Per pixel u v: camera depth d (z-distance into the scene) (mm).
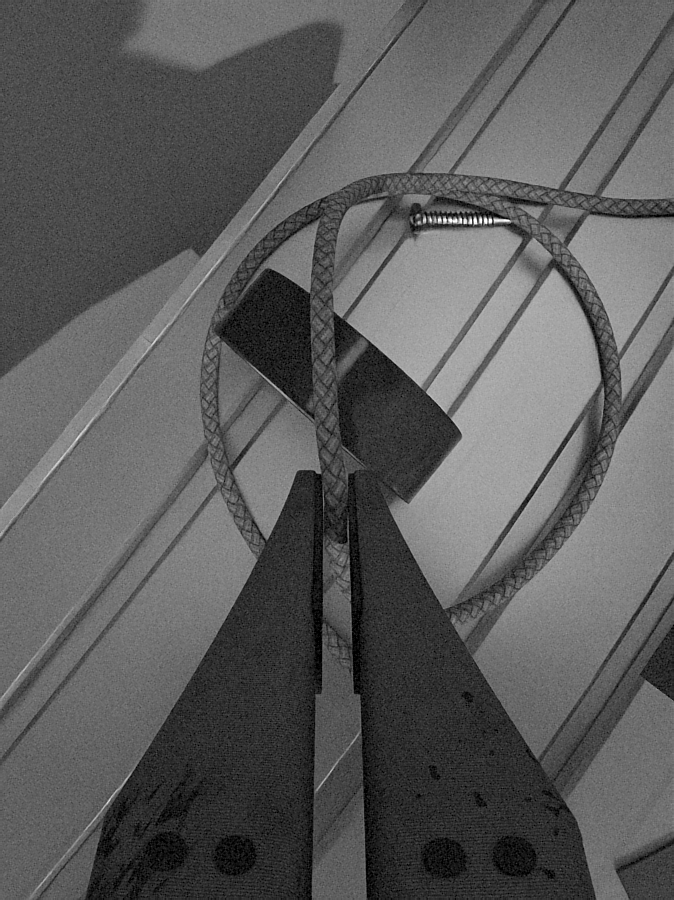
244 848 85
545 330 233
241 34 191
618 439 220
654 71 271
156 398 239
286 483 226
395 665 113
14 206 154
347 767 208
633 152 249
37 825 200
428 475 189
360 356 179
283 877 83
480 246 244
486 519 217
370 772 98
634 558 209
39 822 200
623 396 235
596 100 257
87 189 173
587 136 253
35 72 137
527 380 229
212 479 240
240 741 101
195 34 174
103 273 201
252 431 244
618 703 199
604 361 225
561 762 202
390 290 243
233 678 112
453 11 274
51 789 203
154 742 102
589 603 206
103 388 989
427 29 272
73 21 138
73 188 168
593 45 264
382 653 116
